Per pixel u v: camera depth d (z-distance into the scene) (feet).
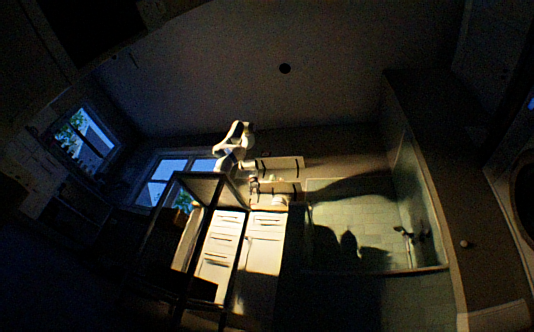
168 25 6.878
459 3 4.836
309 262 4.630
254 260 4.233
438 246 3.140
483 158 3.294
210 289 2.800
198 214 5.813
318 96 8.478
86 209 8.113
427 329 2.112
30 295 0.776
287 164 7.961
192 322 2.768
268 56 7.494
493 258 2.255
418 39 6.070
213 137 10.689
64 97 7.361
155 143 11.618
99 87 9.405
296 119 9.533
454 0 4.826
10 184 1.177
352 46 6.753
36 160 4.985
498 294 1.847
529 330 1.121
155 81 8.907
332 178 7.290
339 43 6.757
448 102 5.190
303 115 9.310
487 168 3.214
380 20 5.923
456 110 4.885
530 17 2.374
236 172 8.544
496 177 2.922
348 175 7.282
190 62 8.014
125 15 2.114
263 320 3.409
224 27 6.832
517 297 1.665
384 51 6.655
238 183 8.102
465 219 2.909
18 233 2.374
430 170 3.857
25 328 0.430
